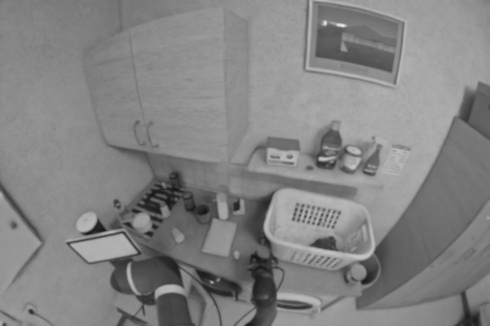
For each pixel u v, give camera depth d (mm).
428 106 637
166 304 407
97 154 948
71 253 736
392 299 921
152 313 645
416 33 480
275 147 875
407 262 812
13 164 410
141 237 1030
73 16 513
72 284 690
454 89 511
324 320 1172
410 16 447
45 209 595
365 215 852
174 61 594
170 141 813
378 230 1197
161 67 619
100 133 948
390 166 898
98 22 684
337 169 904
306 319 1211
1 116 317
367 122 823
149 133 825
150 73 644
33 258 468
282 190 1039
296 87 849
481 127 376
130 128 846
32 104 473
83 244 430
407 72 606
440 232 596
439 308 800
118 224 1096
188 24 504
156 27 528
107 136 945
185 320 378
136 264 540
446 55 449
